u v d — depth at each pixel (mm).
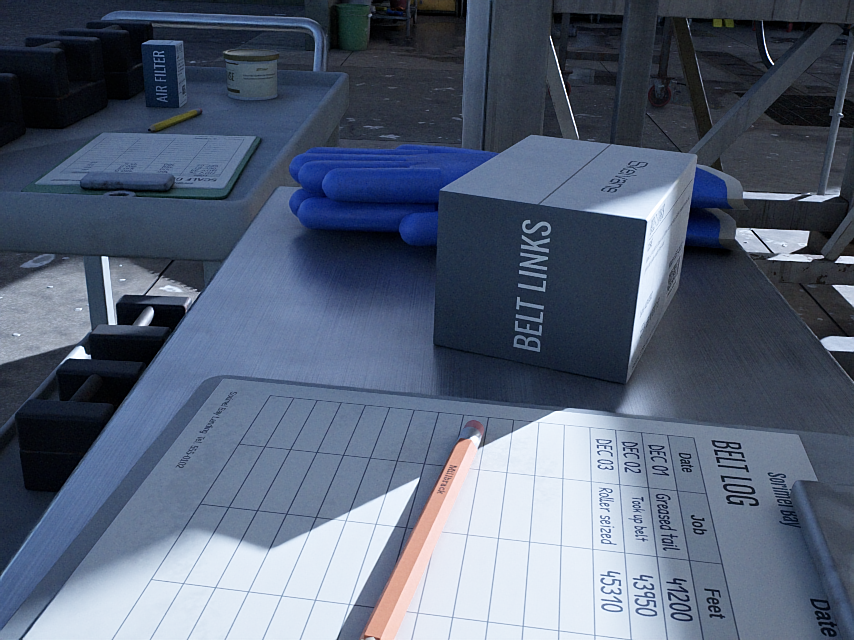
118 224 984
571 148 598
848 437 445
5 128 1274
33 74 1345
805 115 6144
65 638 305
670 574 345
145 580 332
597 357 496
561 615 322
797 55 1941
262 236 702
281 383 477
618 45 9251
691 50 3583
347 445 421
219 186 1104
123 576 334
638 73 1612
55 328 2674
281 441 422
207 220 978
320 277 628
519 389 488
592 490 394
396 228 687
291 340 534
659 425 447
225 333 540
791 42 10001
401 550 352
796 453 427
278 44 8476
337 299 593
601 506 383
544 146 601
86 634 307
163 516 367
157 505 374
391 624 306
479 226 497
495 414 451
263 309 574
